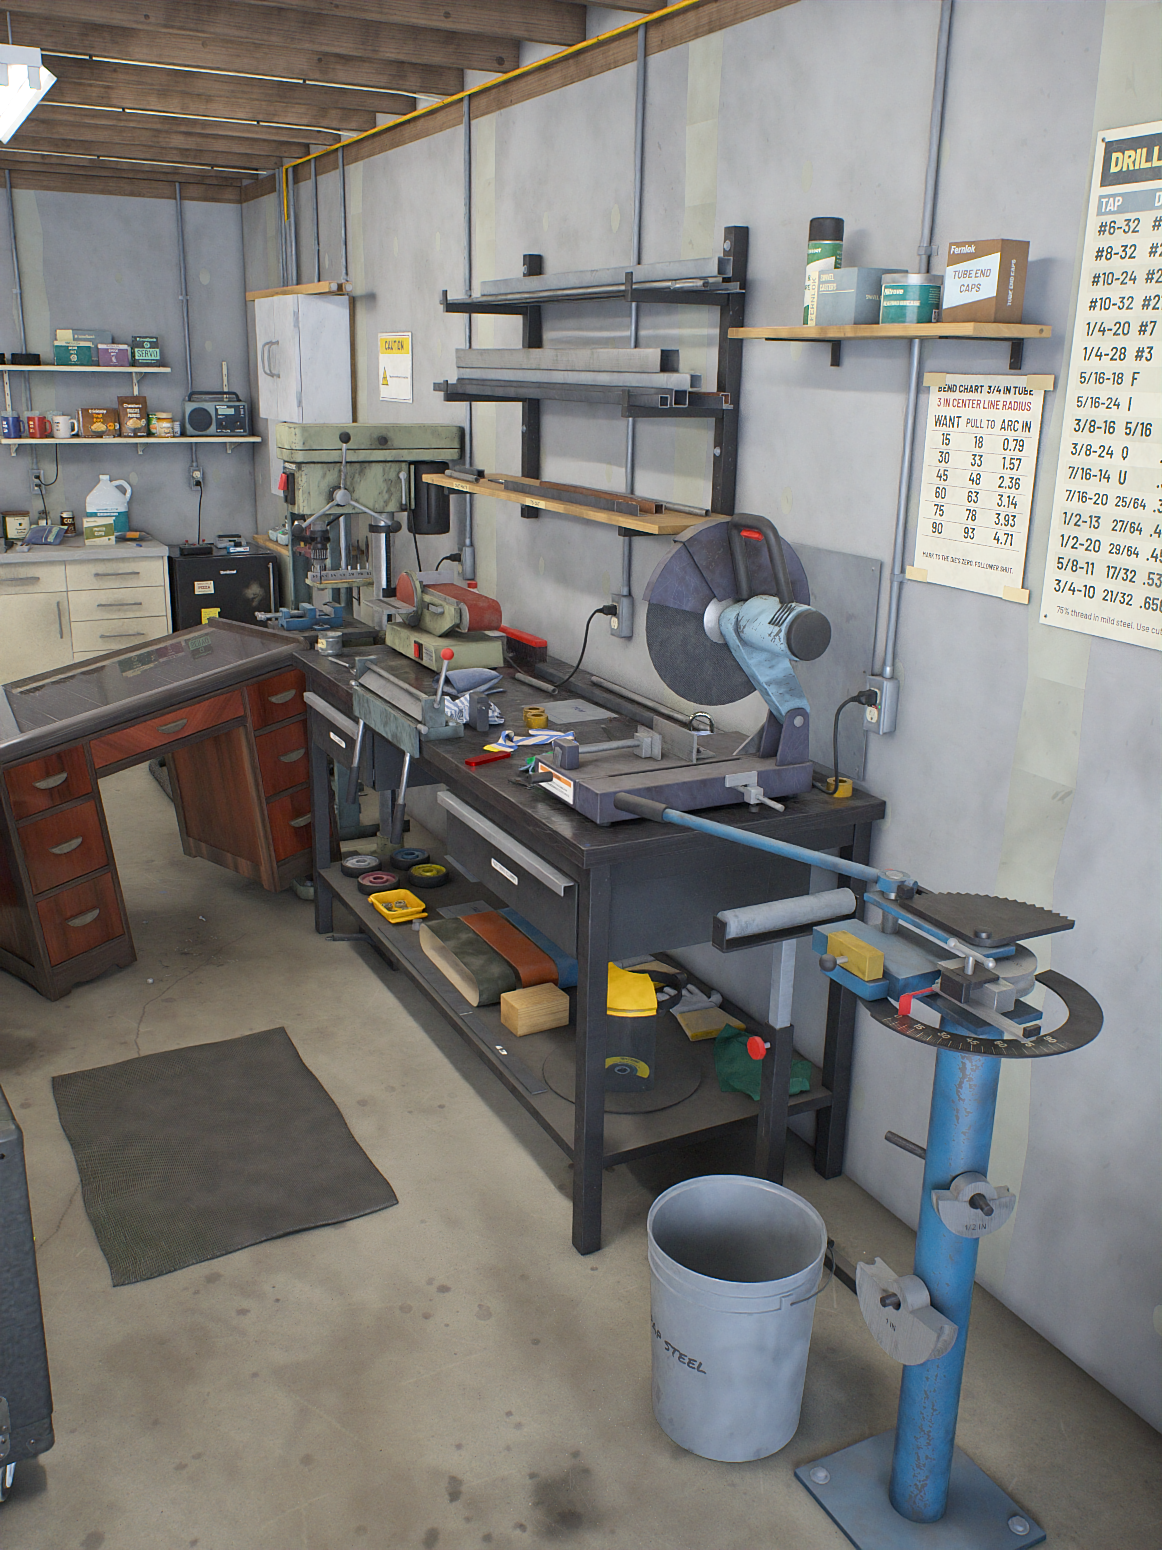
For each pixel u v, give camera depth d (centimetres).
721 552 260.8
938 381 250.2
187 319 657.8
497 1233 283.8
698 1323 218.3
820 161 273.5
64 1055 352.3
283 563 664.5
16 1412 209.2
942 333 220.5
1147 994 224.9
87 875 381.3
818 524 287.9
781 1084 257.9
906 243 254.4
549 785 273.3
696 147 311.3
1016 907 198.5
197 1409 234.8
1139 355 210.8
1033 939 246.4
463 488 377.9
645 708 348.8
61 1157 307.6
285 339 532.2
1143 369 210.5
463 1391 240.1
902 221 254.7
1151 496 211.9
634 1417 234.9
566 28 346.4
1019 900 248.3
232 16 346.9
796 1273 237.5
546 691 364.7
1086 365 220.1
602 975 260.2
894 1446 214.7
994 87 231.1
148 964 405.9
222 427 660.5
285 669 418.7
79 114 478.9
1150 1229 230.2
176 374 663.8
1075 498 225.3
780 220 287.2
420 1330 255.0
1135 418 212.9
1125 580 218.2
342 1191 296.2
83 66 405.1
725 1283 213.3
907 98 249.7
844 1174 307.0
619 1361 248.0
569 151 364.1
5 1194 199.2
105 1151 309.4
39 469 646.0
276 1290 265.1
